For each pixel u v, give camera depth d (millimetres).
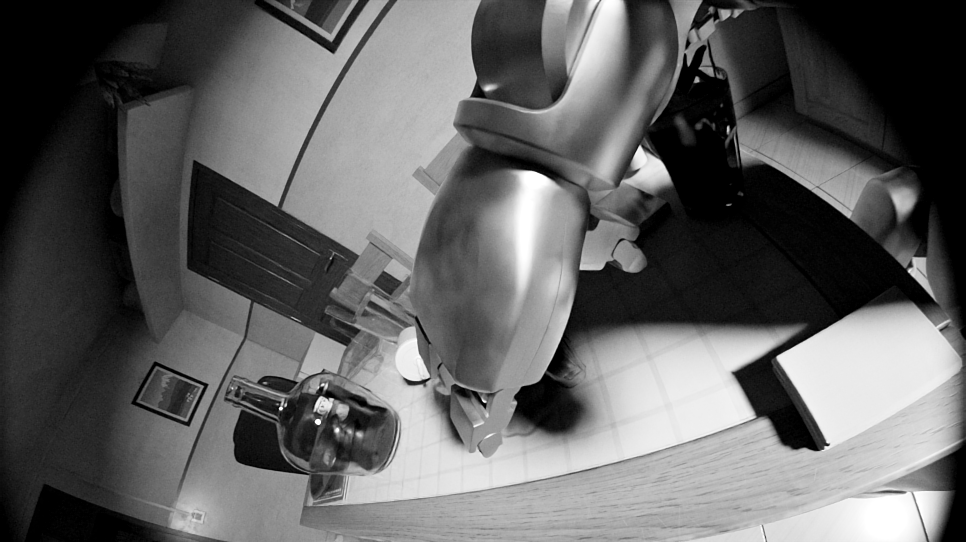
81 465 986
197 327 2045
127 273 1158
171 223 1190
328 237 1566
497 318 82
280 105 879
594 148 54
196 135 872
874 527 248
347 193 1339
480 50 53
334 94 890
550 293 79
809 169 532
